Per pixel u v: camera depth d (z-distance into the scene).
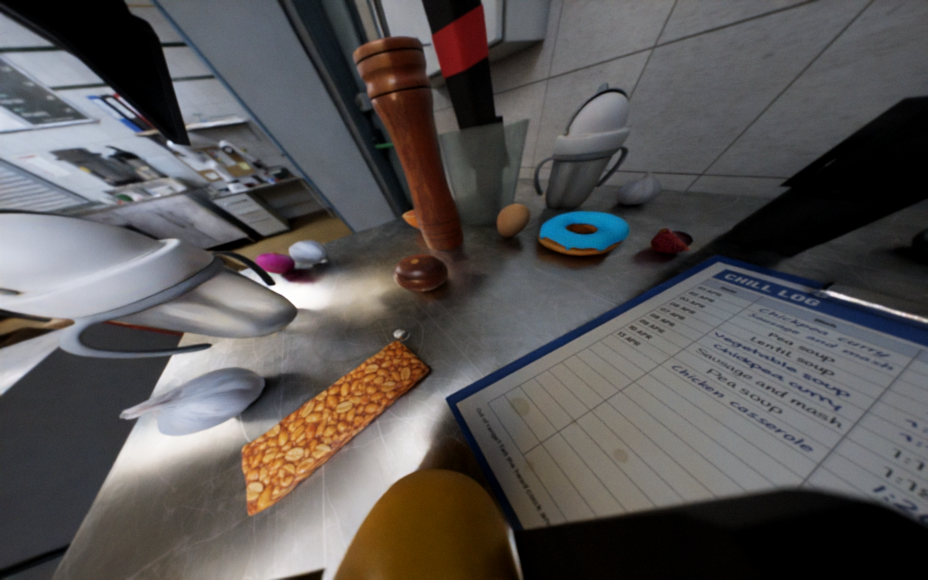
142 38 0.120
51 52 1.569
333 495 0.094
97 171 1.907
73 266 0.092
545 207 0.322
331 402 0.116
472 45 0.213
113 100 1.731
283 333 0.185
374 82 0.123
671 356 0.115
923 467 0.073
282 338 0.180
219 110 2.164
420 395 0.123
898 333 0.107
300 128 1.199
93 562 0.089
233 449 0.116
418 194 0.193
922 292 0.126
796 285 0.138
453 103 0.273
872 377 0.094
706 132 0.298
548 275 0.192
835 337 0.110
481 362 0.134
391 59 0.112
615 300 0.157
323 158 1.359
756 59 0.237
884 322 0.112
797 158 0.259
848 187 0.134
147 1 1.618
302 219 3.351
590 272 0.187
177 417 0.103
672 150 0.335
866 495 0.070
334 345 0.165
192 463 0.113
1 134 1.685
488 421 0.104
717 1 0.231
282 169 2.652
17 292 0.089
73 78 1.676
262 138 2.473
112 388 0.289
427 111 0.140
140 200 1.960
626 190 0.264
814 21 0.203
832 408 0.088
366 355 0.152
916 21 0.176
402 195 1.711
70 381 0.264
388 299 0.201
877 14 0.184
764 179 0.288
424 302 0.189
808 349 0.107
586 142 0.211
